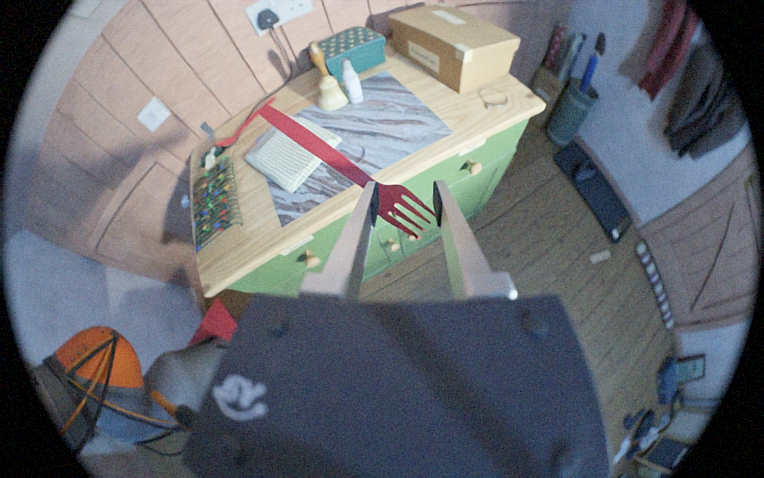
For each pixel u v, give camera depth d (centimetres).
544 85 100.8
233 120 54.3
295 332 5.5
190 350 39.3
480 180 68.5
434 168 45.9
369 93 48.1
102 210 41.7
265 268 45.3
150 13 16.7
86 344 11.5
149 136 41.1
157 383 25.9
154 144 43.1
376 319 5.8
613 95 71.3
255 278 46.6
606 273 90.8
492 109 42.3
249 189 44.2
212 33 32.1
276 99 53.5
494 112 42.0
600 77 72.7
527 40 74.2
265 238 39.8
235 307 116.2
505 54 38.7
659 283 72.2
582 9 51.5
